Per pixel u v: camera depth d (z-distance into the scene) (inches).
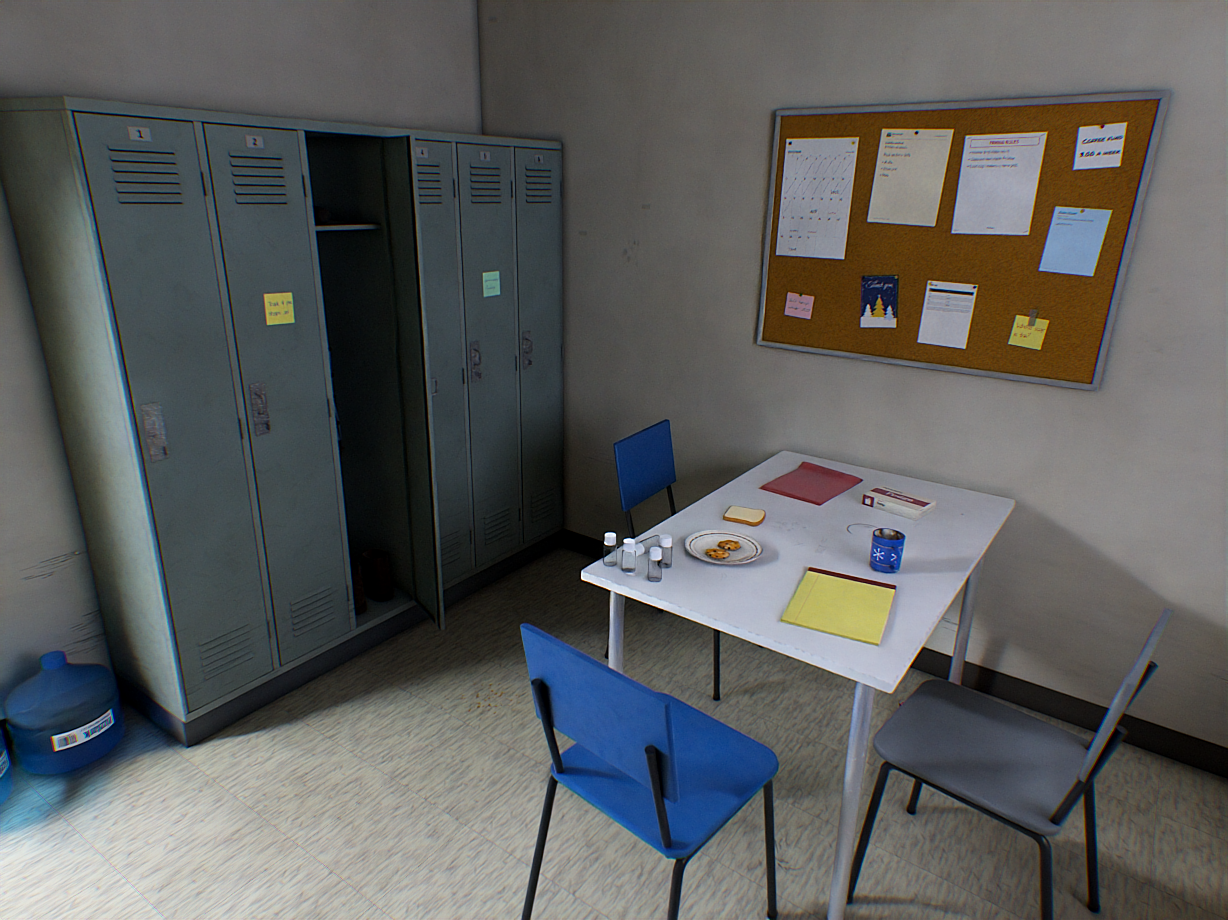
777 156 108.35
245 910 76.83
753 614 72.94
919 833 87.27
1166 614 67.12
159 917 76.17
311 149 110.18
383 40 118.91
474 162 114.32
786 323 113.80
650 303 126.78
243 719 102.99
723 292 118.83
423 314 99.23
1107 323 91.41
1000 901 79.54
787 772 95.50
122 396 83.25
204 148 84.28
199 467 90.65
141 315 82.49
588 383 138.40
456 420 121.85
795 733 102.24
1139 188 86.71
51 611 98.34
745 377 120.34
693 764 70.25
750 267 115.31
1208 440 89.48
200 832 85.63
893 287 103.94
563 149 128.90
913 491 103.40
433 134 107.60
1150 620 97.39
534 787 92.25
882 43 98.03
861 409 111.16
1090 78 87.31
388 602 121.44
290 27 107.34
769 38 105.64
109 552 96.12
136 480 86.68
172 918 76.06
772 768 70.03
